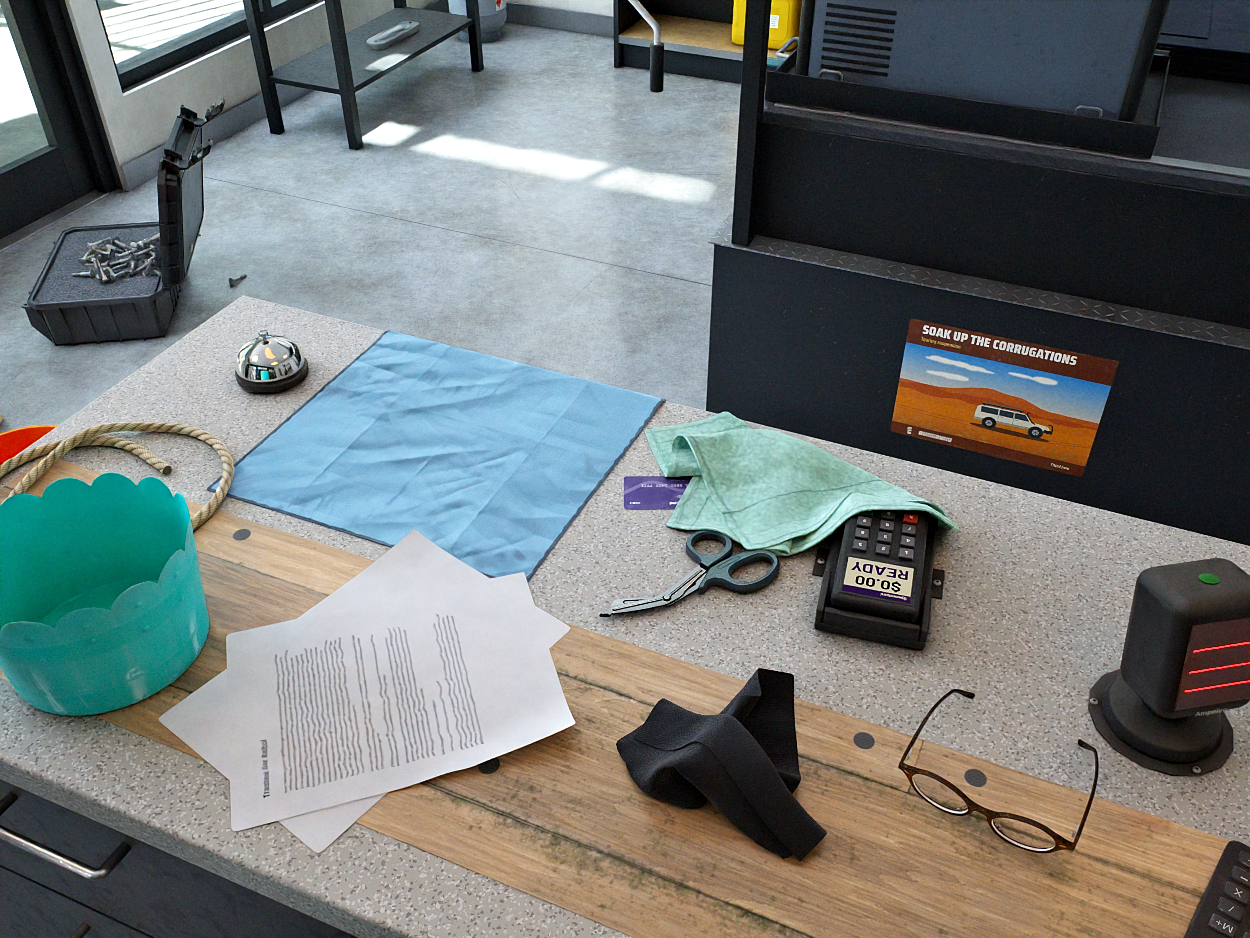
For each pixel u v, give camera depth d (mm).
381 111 4545
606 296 3401
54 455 1226
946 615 1059
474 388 1348
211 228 3741
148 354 3145
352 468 1229
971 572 1104
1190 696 882
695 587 1080
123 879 1023
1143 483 2406
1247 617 858
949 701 979
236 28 4309
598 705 974
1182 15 2589
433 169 4112
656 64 2212
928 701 979
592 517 1167
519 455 1247
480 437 1273
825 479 1204
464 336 3222
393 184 4012
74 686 936
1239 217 2083
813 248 2455
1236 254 2122
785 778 894
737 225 2439
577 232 3727
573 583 1091
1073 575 1101
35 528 1021
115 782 913
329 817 886
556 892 837
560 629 1042
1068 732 953
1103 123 2125
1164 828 881
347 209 3855
